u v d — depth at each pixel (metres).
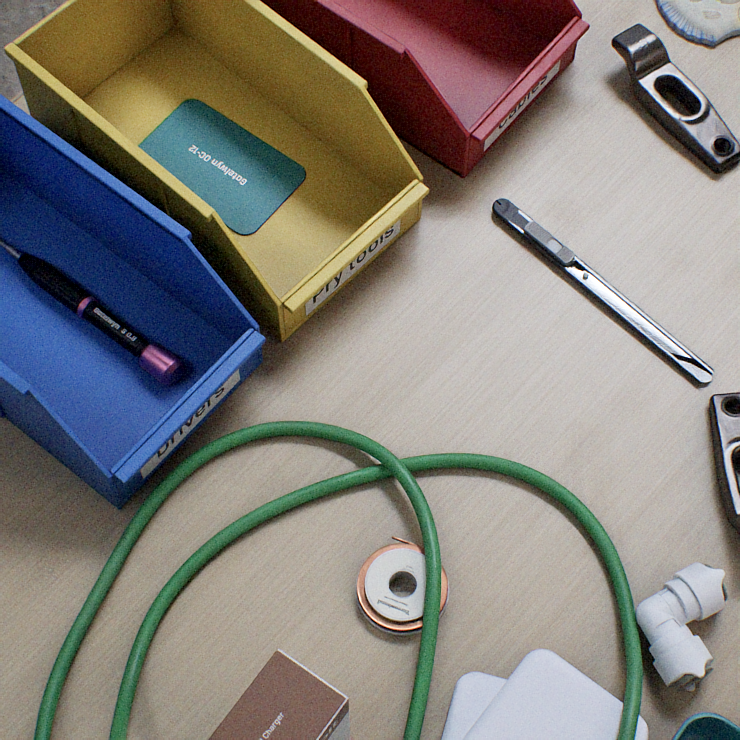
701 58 0.864
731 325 0.785
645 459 0.750
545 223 0.813
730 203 0.819
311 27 0.814
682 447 0.753
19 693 0.696
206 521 0.735
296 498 0.733
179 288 0.771
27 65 0.767
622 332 0.783
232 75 0.853
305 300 0.748
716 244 0.807
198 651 0.705
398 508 0.738
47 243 0.802
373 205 0.814
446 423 0.759
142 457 0.709
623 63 0.863
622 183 0.825
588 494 0.741
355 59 0.808
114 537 0.731
